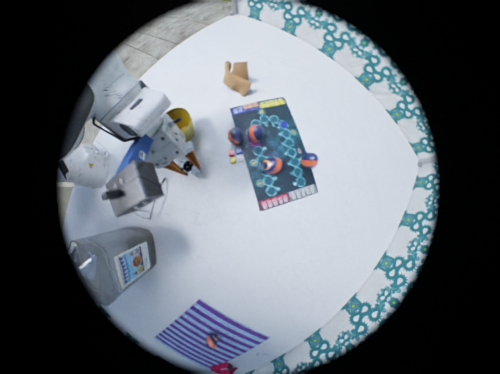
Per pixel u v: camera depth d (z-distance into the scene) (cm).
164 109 12.7
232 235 33.0
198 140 33.9
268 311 32.1
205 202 33.3
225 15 136.2
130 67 130.8
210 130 34.1
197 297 32.1
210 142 33.9
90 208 32.8
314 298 32.3
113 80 8.3
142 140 14.5
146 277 32.2
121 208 10.6
